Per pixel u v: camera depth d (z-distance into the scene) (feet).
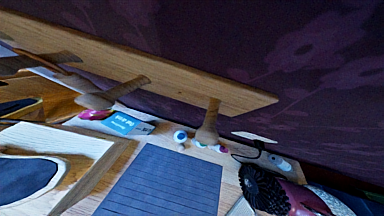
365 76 0.189
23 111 3.078
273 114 0.436
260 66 0.235
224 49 0.221
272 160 1.297
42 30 0.293
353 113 0.289
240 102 0.349
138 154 1.054
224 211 0.909
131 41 0.280
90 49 0.313
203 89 0.339
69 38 0.291
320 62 0.189
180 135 0.810
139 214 0.777
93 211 0.743
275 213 0.710
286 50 0.187
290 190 0.823
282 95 0.306
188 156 1.155
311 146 0.717
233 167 1.196
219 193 0.983
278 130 0.606
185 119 1.190
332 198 0.864
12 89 1.272
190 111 0.788
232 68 0.264
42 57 0.304
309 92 0.264
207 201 0.921
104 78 0.649
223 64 0.261
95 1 0.206
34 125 0.768
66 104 2.394
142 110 1.560
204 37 0.209
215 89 0.318
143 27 0.229
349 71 0.189
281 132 0.624
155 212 0.803
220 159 1.226
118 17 0.224
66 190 0.584
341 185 1.648
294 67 0.213
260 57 0.214
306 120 0.402
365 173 1.061
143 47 0.288
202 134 0.229
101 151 0.752
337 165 1.100
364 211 0.986
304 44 0.171
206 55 0.250
